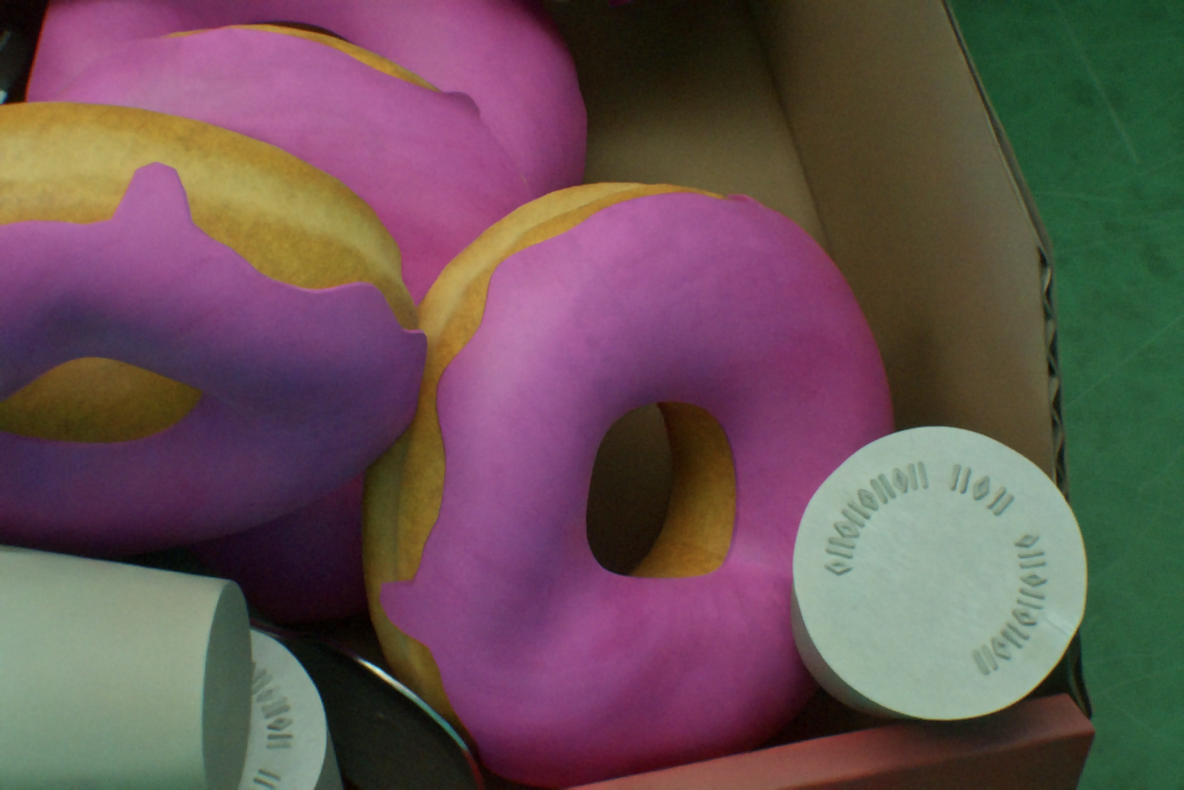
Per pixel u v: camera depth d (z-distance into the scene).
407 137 0.534
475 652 0.505
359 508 0.544
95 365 0.505
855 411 0.543
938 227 0.548
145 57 0.536
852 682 0.494
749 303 0.521
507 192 0.542
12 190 0.443
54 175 0.445
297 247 0.459
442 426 0.497
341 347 0.464
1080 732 0.516
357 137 0.532
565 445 0.500
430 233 0.535
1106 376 0.613
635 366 0.508
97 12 0.590
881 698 0.494
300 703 0.511
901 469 0.502
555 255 0.504
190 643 0.478
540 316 0.499
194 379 0.461
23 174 0.445
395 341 0.473
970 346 0.543
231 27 0.554
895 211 0.572
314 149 0.531
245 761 0.507
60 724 0.475
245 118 0.530
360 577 0.548
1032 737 0.514
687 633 0.527
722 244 0.519
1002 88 0.649
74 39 0.588
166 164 0.453
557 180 0.592
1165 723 0.574
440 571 0.500
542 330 0.498
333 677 0.530
